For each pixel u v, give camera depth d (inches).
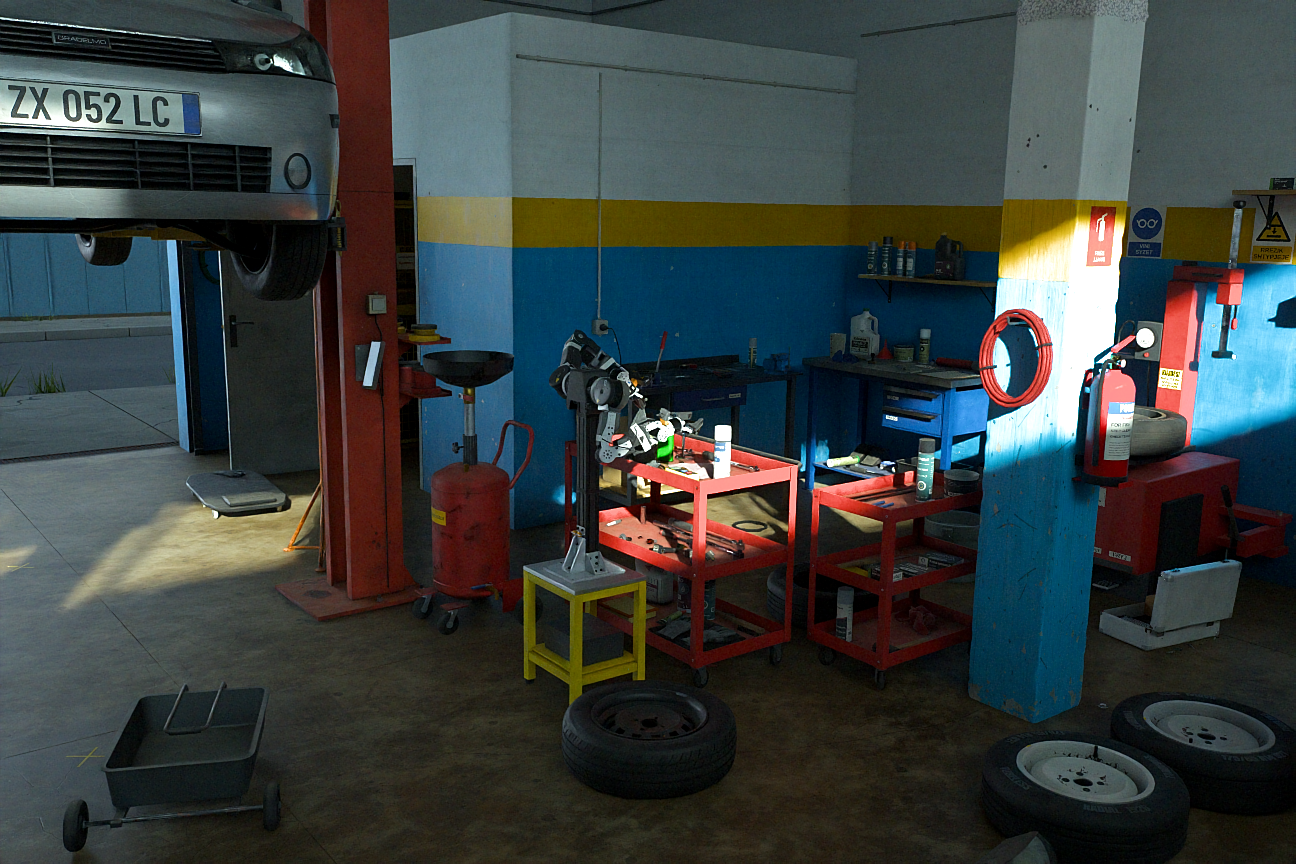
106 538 248.20
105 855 128.78
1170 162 239.61
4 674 177.00
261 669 179.99
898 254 288.95
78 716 162.98
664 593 197.79
